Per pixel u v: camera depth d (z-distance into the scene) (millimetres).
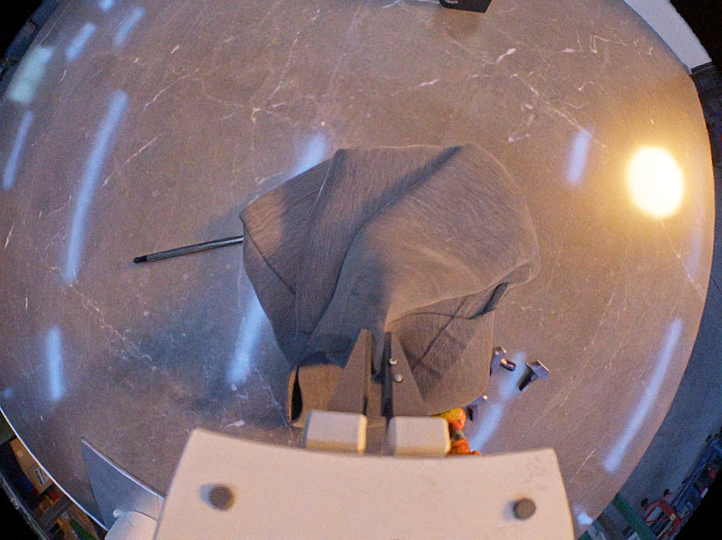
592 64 229
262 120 247
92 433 283
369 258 164
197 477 55
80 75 242
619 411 262
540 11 225
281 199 238
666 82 219
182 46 240
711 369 1005
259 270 232
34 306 271
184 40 239
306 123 246
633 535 980
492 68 236
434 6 231
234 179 252
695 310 248
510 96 239
